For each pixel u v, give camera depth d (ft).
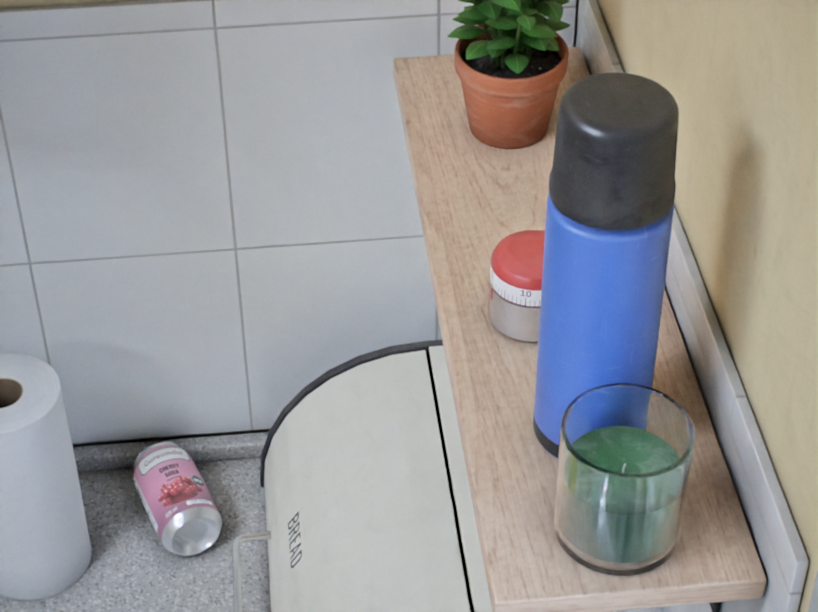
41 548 5.282
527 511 3.502
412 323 5.665
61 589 5.438
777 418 3.333
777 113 3.188
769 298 3.328
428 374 5.363
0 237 5.247
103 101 4.967
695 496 3.532
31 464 5.056
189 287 5.460
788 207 3.163
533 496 3.534
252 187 5.228
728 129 3.533
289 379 5.770
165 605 5.402
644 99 3.122
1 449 4.975
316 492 5.189
